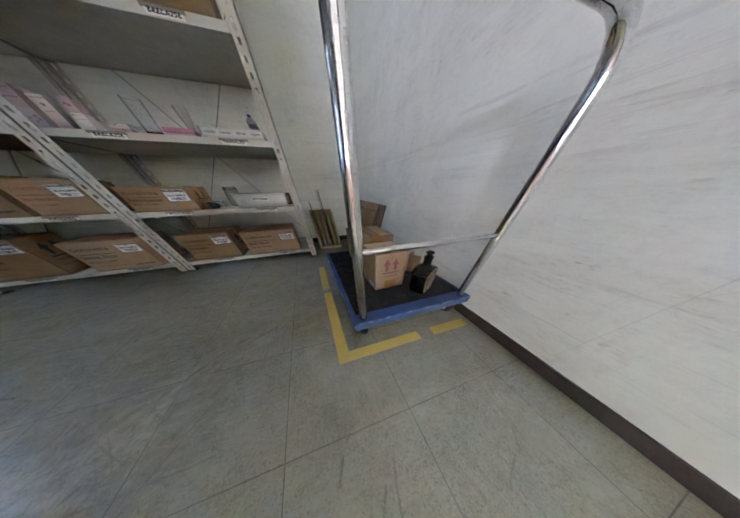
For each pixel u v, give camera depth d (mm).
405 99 657
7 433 374
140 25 564
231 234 1105
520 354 509
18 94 644
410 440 355
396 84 679
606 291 318
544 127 331
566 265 360
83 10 515
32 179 685
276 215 1427
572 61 280
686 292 246
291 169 1241
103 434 371
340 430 371
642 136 243
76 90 772
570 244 345
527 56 325
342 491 296
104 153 910
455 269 671
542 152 344
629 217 272
